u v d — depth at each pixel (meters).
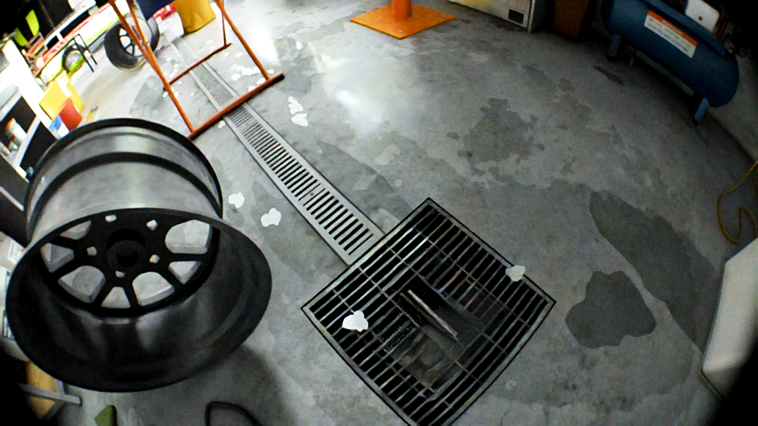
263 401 0.553
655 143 0.839
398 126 0.986
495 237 0.730
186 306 0.652
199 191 0.521
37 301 0.239
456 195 0.813
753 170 0.648
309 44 1.431
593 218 0.715
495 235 0.733
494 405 0.503
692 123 0.888
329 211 0.830
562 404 0.466
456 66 1.166
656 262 0.596
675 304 0.507
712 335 0.389
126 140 0.385
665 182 0.735
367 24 1.470
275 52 1.441
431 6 1.600
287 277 0.732
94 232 0.406
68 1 4.134
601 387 0.460
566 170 0.818
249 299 0.615
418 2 1.658
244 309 0.626
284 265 0.751
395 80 1.139
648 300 0.544
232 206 0.879
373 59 1.253
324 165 0.925
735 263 0.424
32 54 2.209
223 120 1.147
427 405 0.757
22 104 0.753
